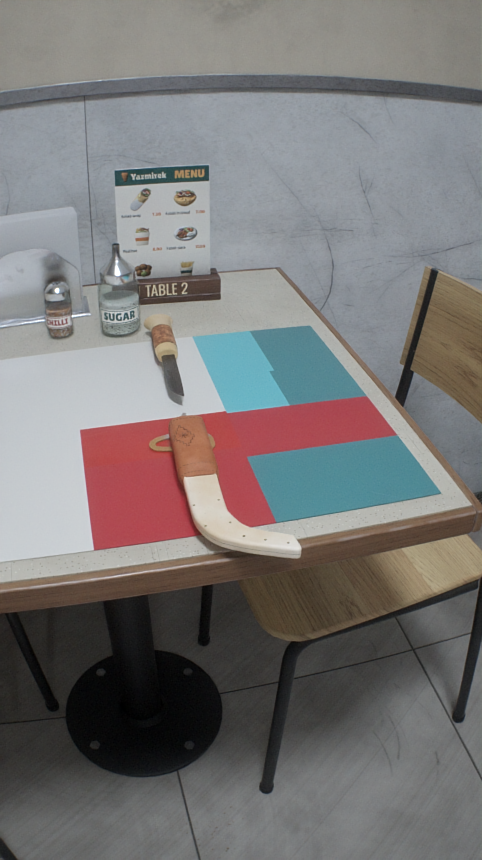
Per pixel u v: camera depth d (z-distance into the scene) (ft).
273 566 2.063
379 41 3.452
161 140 3.541
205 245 3.532
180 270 3.587
